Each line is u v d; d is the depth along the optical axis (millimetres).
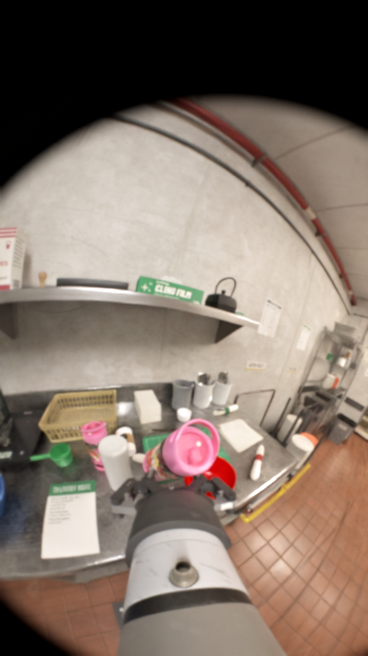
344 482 1538
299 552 784
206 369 964
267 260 776
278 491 1361
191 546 56
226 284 739
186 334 772
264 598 474
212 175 320
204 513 87
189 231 479
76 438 411
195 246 540
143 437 544
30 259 192
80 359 515
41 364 403
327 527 981
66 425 365
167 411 742
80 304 414
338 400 2478
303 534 934
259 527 988
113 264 409
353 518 1042
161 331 688
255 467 505
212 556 53
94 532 207
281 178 374
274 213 585
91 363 555
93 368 570
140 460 422
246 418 860
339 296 1555
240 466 535
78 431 406
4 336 244
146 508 86
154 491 132
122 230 344
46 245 204
